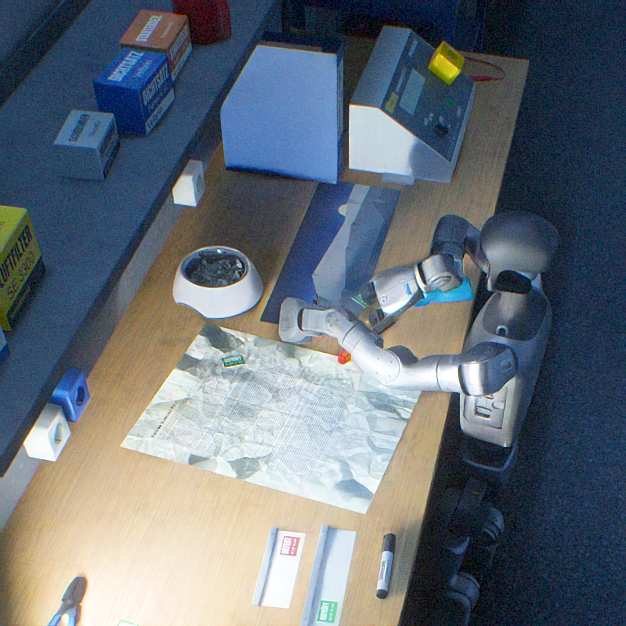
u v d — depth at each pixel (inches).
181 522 71.05
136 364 80.69
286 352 82.34
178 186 88.52
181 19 61.13
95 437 75.63
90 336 77.49
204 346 82.31
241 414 77.77
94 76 60.73
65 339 46.34
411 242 92.33
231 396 78.92
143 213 52.54
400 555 70.20
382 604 67.59
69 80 60.31
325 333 75.47
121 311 82.57
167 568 68.56
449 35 118.50
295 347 82.76
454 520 82.47
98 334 78.89
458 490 83.22
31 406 43.69
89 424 76.41
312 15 131.32
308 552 69.97
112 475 73.41
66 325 46.93
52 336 46.42
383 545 70.66
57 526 70.31
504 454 82.27
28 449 70.16
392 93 96.25
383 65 98.62
